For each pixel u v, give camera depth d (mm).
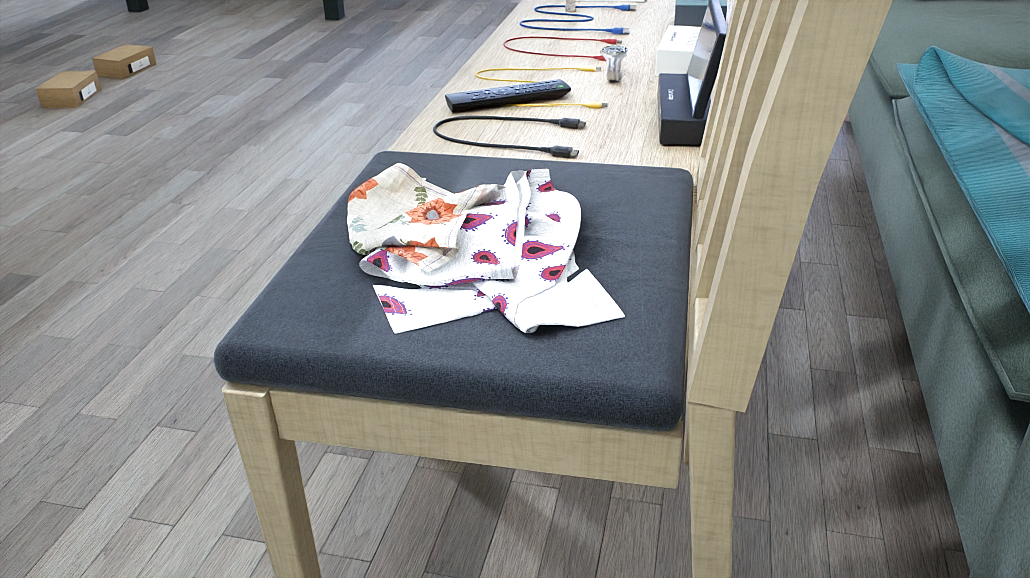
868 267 1659
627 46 1516
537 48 1519
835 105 490
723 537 690
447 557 1085
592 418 653
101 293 1647
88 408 1353
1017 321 816
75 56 2992
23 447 1280
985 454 866
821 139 502
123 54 2791
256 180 2072
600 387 647
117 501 1181
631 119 1217
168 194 2017
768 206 531
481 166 994
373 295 762
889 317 1513
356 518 1144
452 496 1174
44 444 1284
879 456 1219
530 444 687
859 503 1145
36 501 1185
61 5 3633
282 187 2034
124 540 1122
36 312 1595
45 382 1413
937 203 1059
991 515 833
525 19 1686
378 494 1180
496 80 1376
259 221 1887
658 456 666
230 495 1186
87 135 2351
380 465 1228
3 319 1578
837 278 1627
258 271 1703
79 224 1896
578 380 653
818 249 1722
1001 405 859
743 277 561
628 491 1173
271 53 2964
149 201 1987
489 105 1263
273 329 720
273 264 1725
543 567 1068
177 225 1881
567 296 746
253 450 747
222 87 2669
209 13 3456
